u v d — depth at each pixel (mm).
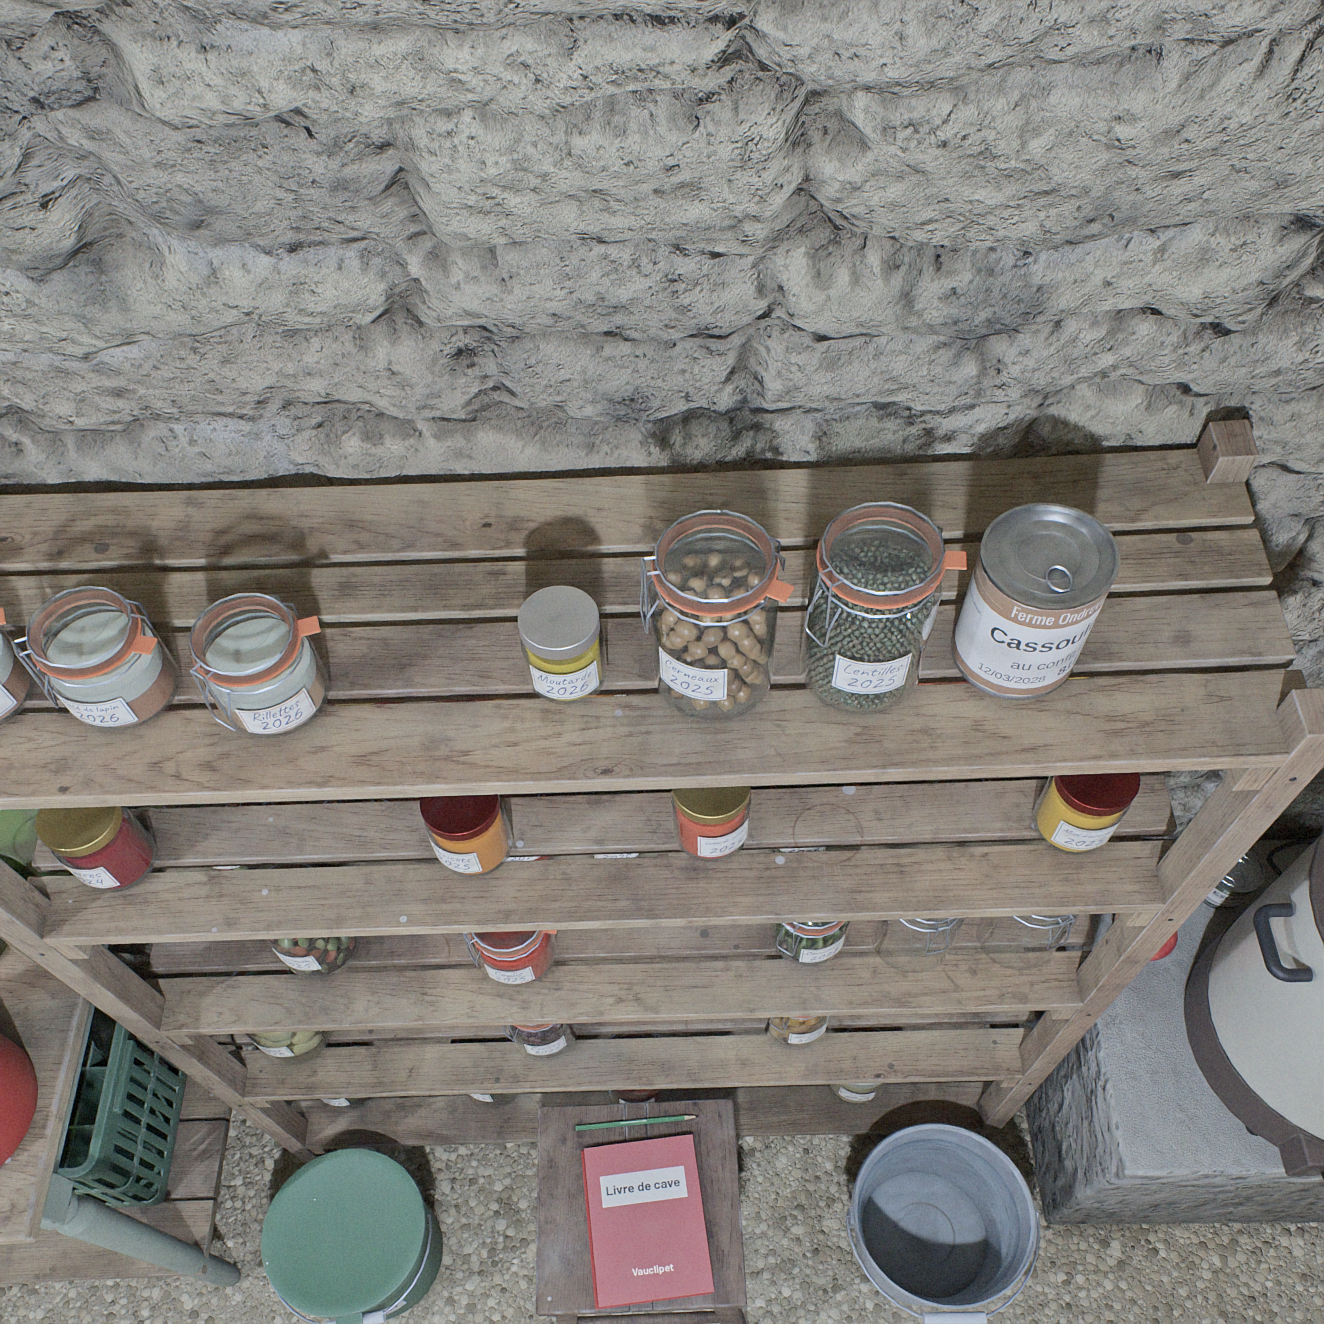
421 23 614
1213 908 1764
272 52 663
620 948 1507
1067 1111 1889
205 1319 2025
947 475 1095
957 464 1101
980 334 967
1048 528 913
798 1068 1735
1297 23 683
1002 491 1084
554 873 1235
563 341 1001
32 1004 1437
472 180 774
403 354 1002
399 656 1023
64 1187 1473
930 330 967
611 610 1044
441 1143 2010
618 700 994
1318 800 1736
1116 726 964
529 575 1059
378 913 1221
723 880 1224
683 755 966
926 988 1468
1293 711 938
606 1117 1691
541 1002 1478
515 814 1269
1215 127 752
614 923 1211
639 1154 1650
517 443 1117
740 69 715
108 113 742
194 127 707
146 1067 1890
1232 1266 2006
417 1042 2089
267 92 679
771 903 1210
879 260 911
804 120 777
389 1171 1896
